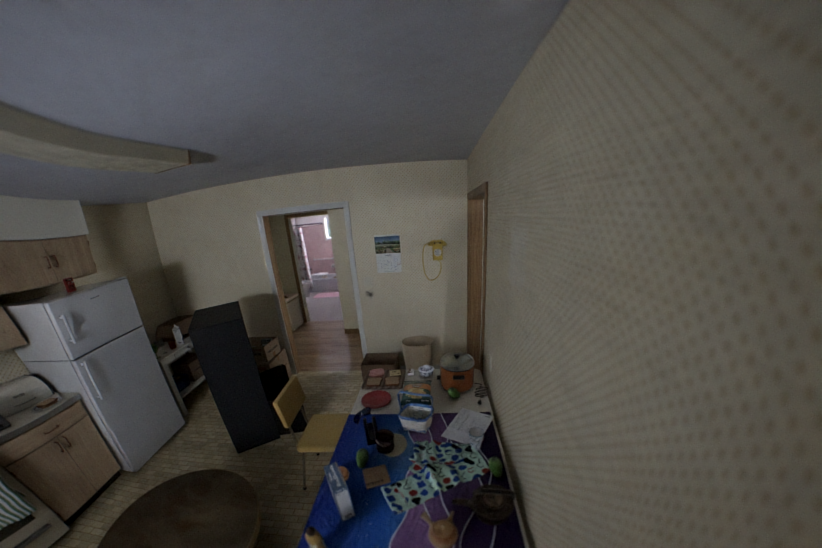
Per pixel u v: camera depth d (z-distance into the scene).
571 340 0.758
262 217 3.075
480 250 3.000
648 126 0.397
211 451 2.539
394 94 1.161
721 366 0.313
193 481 1.724
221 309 2.487
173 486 1.670
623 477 0.522
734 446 0.288
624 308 0.521
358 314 3.521
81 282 2.231
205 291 3.439
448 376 1.973
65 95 0.676
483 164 1.926
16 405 1.551
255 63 0.750
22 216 1.573
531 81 0.877
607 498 0.574
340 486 1.099
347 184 2.938
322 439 2.065
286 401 1.966
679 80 0.314
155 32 0.517
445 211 3.040
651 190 0.417
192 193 2.944
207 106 0.977
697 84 0.288
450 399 1.956
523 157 1.060
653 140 0.392
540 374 1.009
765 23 0.214
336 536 1.099
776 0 0.207
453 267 3.285
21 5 0.461
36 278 1.663
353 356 4.328
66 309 1.644
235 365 2.281
